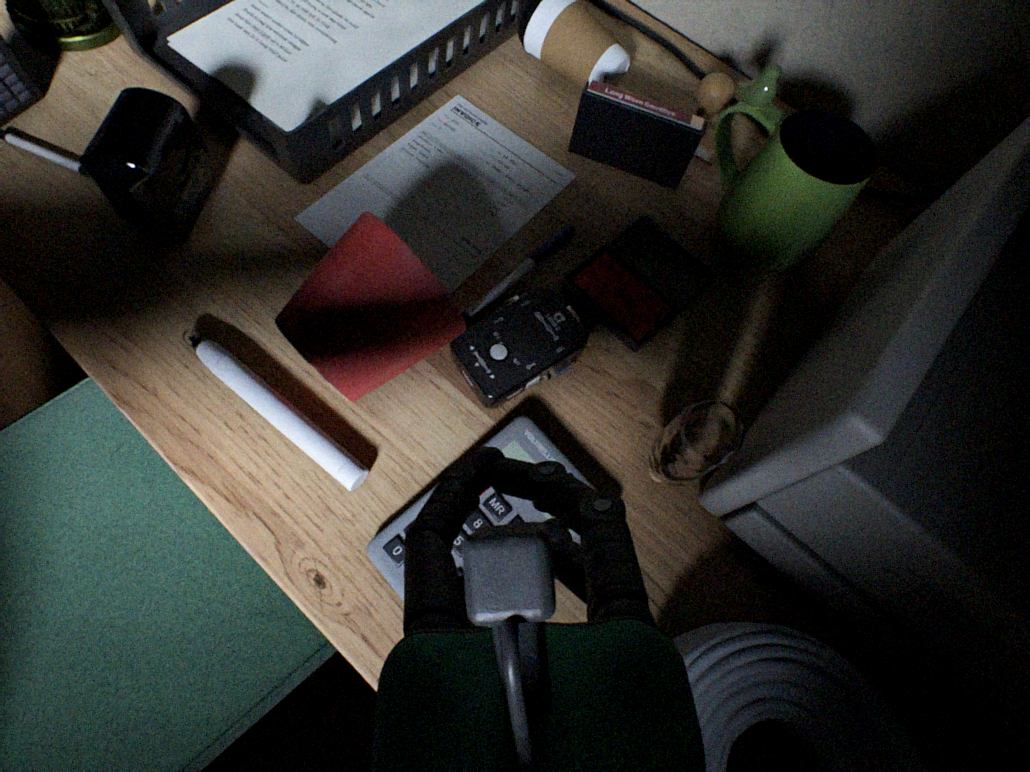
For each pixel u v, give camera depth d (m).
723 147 0.499
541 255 0.489
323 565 0.386
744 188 0.461
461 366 0.434
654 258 0.505
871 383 0.263
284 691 0.588
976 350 0.319
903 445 0.292
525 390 0.447
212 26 0.568
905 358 0.269
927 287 0.291
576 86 0.587
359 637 0.370
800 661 0.335
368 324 0.365
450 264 0.487
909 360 0.269
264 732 0.968
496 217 0.510
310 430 0.402
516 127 0.557
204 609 0.601
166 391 0.424
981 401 0.306
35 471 0.635
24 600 0.593
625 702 0.149
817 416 0.290
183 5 0.565
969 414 0.302
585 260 0.484
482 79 0.579
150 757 0.545
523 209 0.516
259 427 0.419
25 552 0.609
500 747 0.137
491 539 0.116
